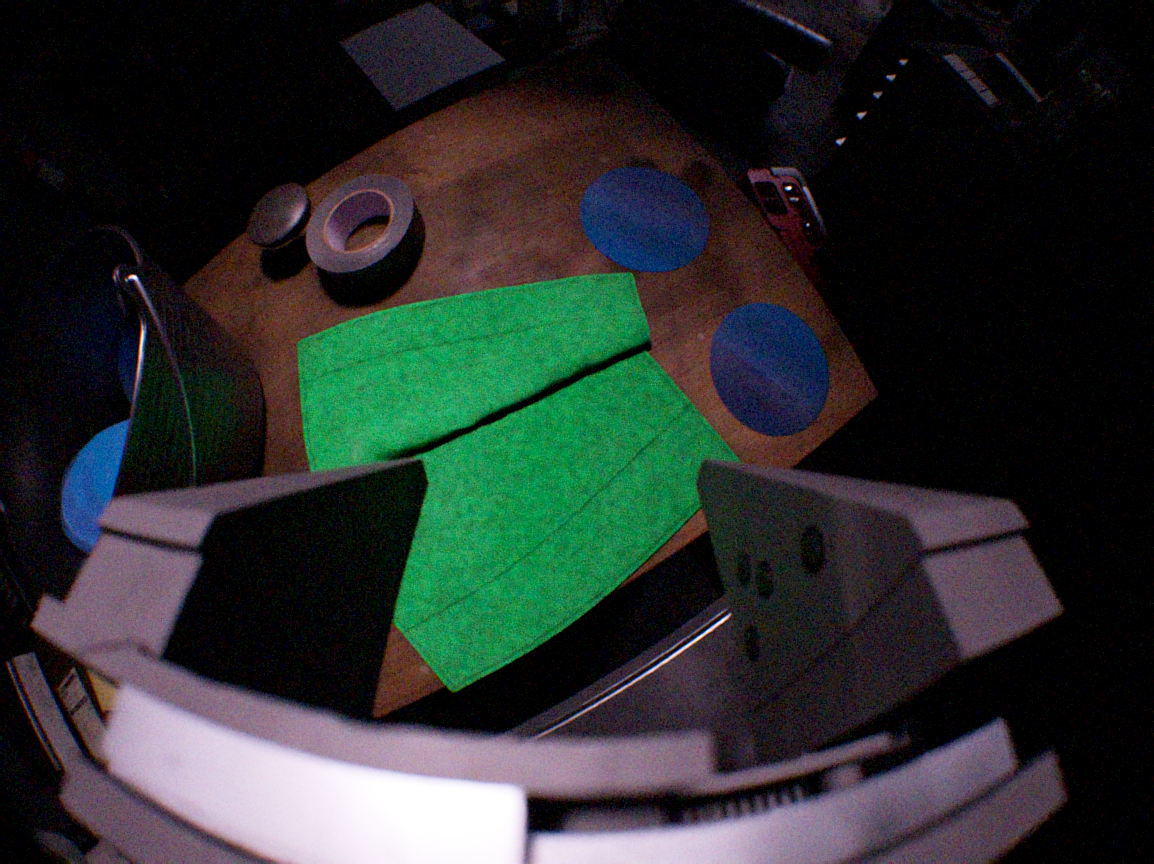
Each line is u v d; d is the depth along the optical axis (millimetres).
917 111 805
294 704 53
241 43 1597
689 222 465
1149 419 747
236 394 354
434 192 460
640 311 438
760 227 468
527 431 430
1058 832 491
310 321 439
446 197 459
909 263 1179
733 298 456
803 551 70
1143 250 551
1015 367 973
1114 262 696
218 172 1471
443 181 462
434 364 434
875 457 1419
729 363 448
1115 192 702
